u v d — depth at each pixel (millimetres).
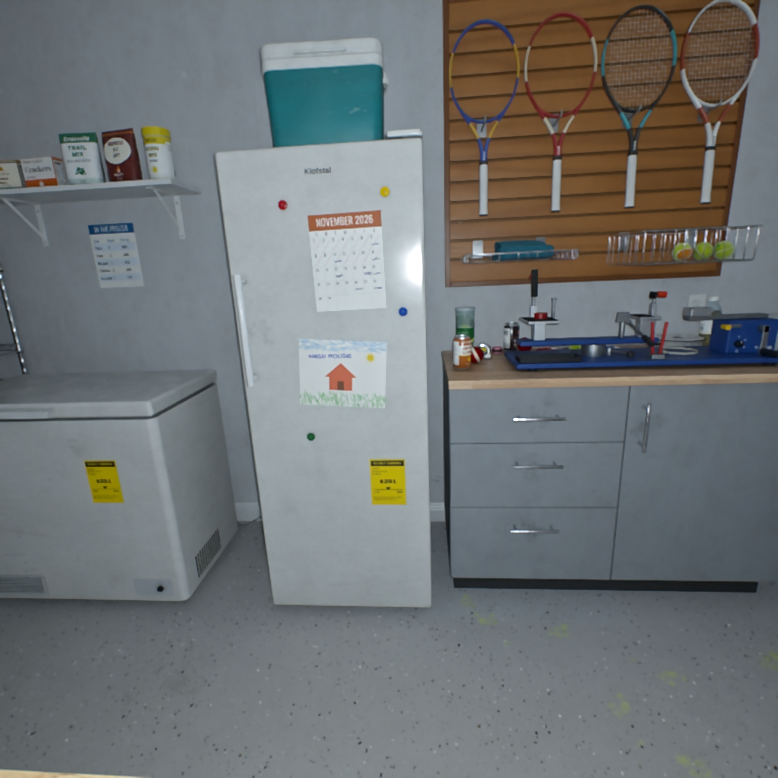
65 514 1662
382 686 1383
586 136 1768
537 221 1863
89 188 1742
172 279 2063
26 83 1891
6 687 1438
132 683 1432
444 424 1971
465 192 1854
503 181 1846
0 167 1844
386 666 1453
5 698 1400
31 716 1337
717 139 1736
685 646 1477
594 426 1504
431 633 1576
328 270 1343
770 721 1228
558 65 1712
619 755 1161
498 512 1614
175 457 1663
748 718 1239
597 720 1252
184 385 1742
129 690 1408
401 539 1567
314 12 1744
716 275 1862
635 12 1650
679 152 1758
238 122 1868
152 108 1879
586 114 1748
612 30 1619
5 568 1750
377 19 1734
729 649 1458
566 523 1605
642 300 1931
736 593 1698
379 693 1361
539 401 1495
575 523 1602
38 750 1239
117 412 1531
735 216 1818
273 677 1431
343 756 1188
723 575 1612
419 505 1527
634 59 1689
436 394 2111
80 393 1665
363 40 1340
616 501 1568
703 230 1824
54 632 1657
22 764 1204
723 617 1589
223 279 2045
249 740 1240
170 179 1710
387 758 1179
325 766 1166
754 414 1452
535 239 1881
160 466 1586
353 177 1270
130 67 1845
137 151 1807
